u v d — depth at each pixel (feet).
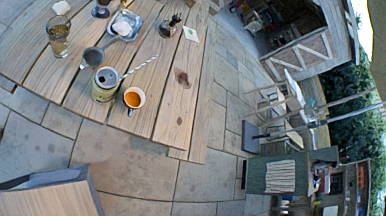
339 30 6.209
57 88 0.988
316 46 7.971
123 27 1.422
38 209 0.618
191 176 4.402
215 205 4.621
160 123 1.575
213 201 4.641
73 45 1.147
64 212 0.775
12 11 1.615
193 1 2.490
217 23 8.610
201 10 2.908
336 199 5.098
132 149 3.551
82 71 1.174
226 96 6.741
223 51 7.827
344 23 5.532
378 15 1.502
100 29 1.378
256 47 12.197
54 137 2.407
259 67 10.924
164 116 1.630
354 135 10.777
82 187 0.970
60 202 0.789
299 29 13.140
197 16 2.707
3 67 0.596
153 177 3.663
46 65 0.937
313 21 11.564
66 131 2.636
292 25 12.379
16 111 1.853
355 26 4.751
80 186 0.962
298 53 9.107
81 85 1.145
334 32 6.566
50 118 2.438
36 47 0.869
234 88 7.383
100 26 1.384
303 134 10.535
